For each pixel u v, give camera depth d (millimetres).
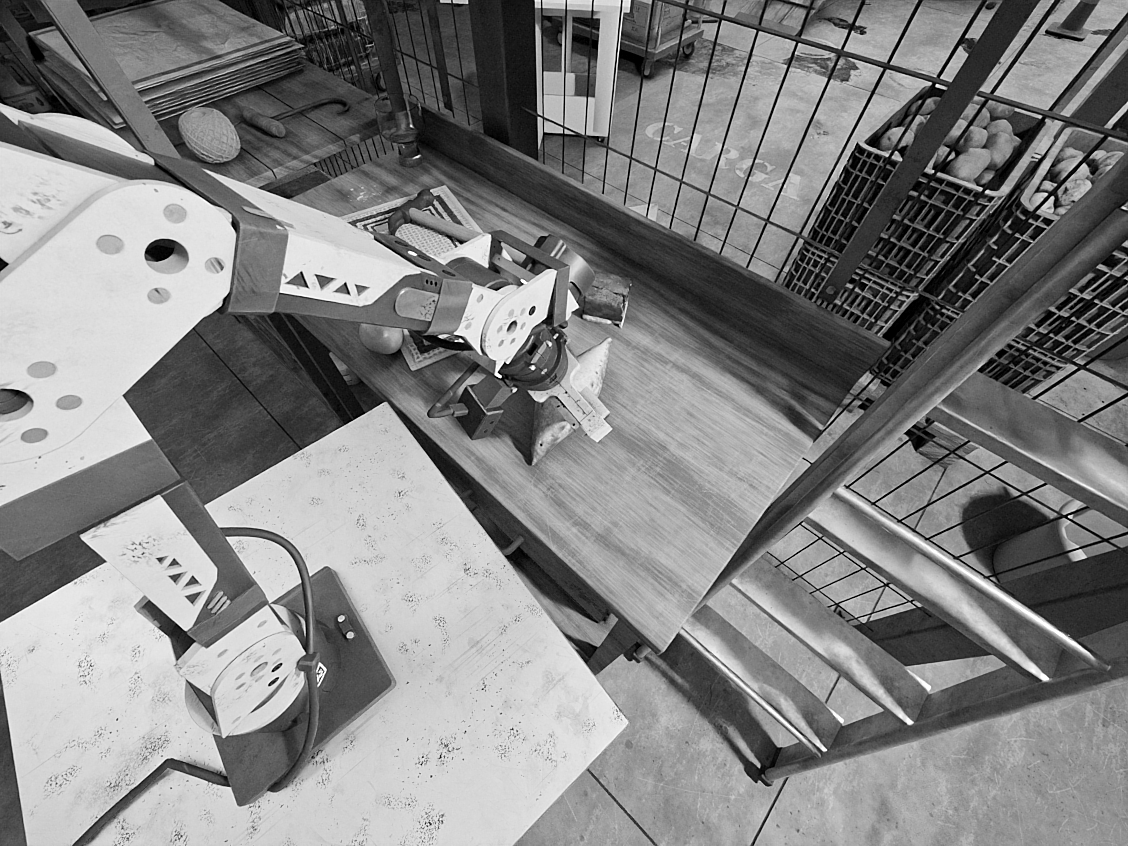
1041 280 395
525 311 336
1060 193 1101
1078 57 3369
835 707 1155
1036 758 1101
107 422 165
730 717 1142
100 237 133
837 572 1336
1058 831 1028
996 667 1206
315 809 384
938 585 626
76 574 1316
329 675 408
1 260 152
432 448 701
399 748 407
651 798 1056
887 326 1448
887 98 2982
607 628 1085
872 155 1171
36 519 164
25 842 1005
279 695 357
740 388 646
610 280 694
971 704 633
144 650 447
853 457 569
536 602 474
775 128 2754
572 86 2628
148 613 292
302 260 182
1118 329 1064
